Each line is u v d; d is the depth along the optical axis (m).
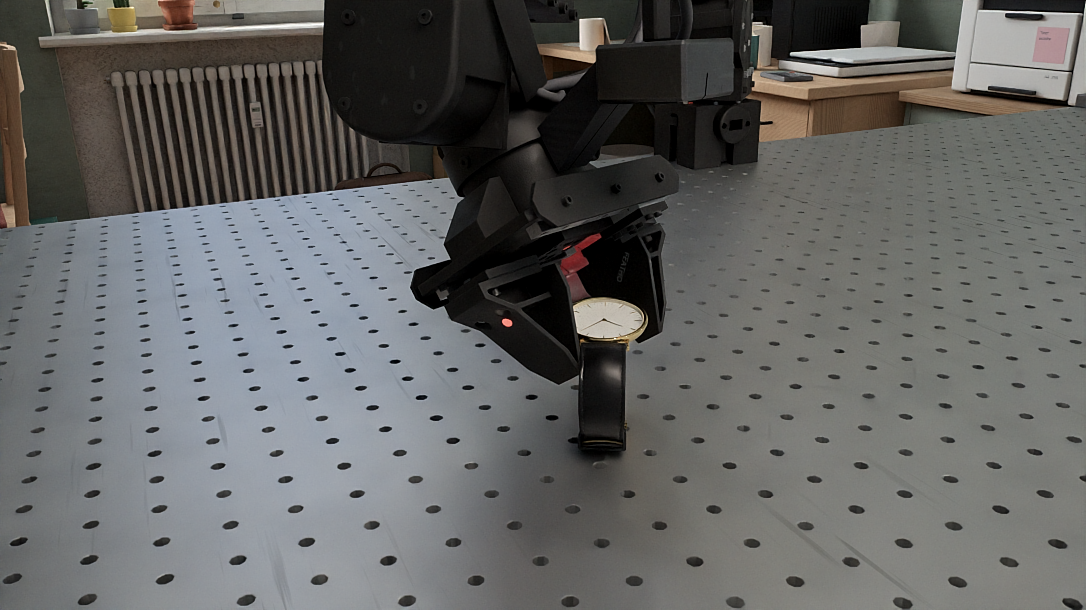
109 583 0.322
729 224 0.751
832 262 0.650
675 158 1.013
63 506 0.370
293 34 3.286
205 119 3.293
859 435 0.412
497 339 0.388
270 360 0.505
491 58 0.369
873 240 0.700
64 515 0.363
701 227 0.748
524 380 0.474
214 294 0.612
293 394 0.464
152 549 0.341
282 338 0.535
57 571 0.329
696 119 0.934
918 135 1.116
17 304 0.601
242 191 3.430
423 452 0.405
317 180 3.600
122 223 0.793
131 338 0.540
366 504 0.366
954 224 0.737
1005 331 0.523
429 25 0.342
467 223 0.383
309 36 3.457
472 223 0.379
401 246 0.710
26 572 0.329
